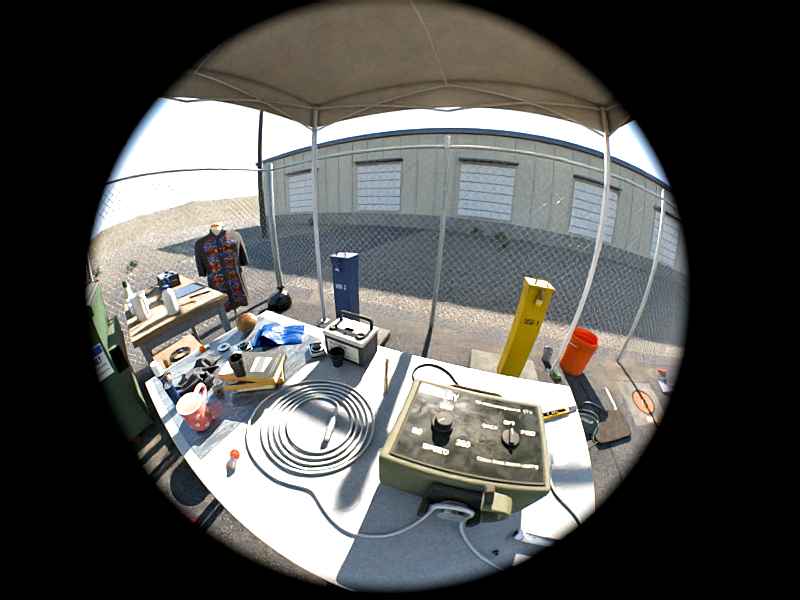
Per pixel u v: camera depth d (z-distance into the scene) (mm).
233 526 436
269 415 434
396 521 240
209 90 628
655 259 994
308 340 745
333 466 335
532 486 185
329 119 1489
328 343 657
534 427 279
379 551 184
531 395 498
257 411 438
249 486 259
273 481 284
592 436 736
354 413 471
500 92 960
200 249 1205
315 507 253
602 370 1399
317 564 145
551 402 461
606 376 1315
